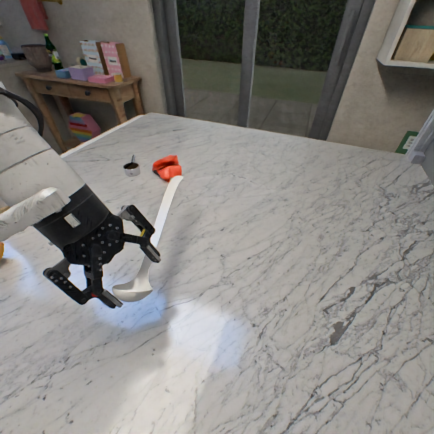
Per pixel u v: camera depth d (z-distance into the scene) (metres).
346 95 1.374
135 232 0.563
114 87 1.479
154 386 0.335
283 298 0.445
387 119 1.387
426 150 0.859
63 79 1.555
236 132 1.046
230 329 0.399
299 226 0.597
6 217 0.199
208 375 0.347
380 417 0.317
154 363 0.357
